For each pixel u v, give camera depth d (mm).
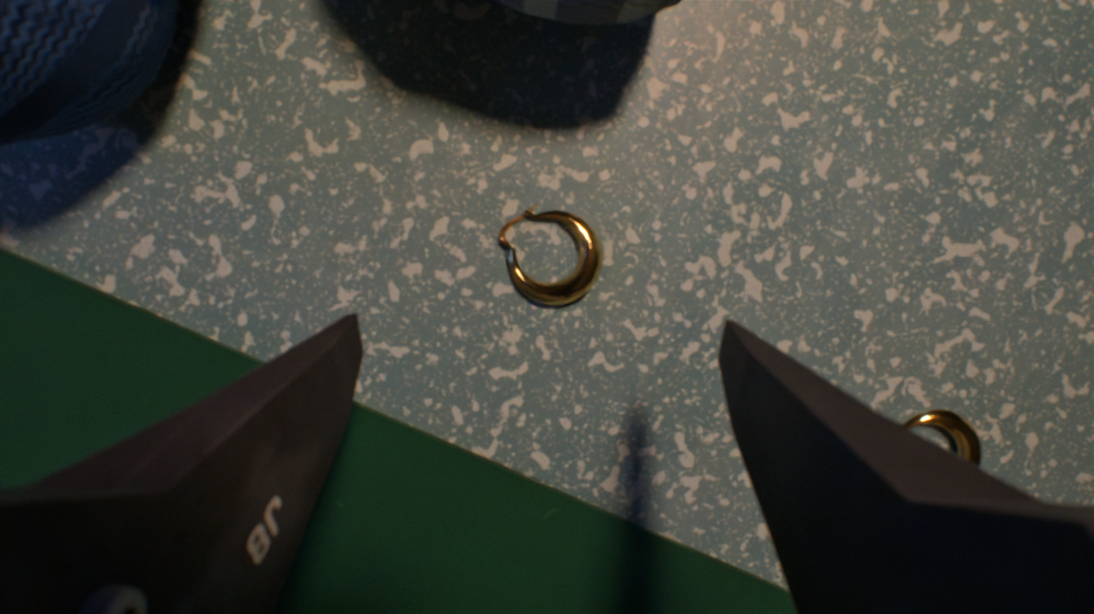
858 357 171
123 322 156
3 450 157
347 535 165
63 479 73
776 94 163
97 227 156
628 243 165
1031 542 57
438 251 162
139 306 159
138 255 158
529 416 167
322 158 158
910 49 164
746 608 173
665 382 168
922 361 172
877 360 171
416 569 166
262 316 161
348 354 119
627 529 169
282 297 161
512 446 168
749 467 113
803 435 94
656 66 161
